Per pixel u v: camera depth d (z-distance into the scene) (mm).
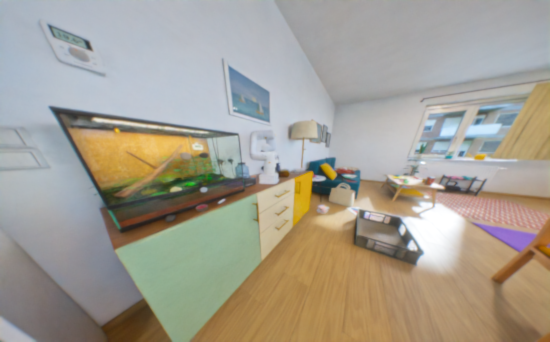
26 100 356
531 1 1012
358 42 1392
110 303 575
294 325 606
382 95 2719
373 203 2017
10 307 272
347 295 732
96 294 535
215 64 743
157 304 367
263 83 1086
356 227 1283
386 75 2000
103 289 548
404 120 2761
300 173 1260
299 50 1444
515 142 2055
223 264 553
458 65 1769
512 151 2088
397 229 1338
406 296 726
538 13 1101
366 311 659
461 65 1769
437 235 1250
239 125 966
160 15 531
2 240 336
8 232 370
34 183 387
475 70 1879
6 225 366
